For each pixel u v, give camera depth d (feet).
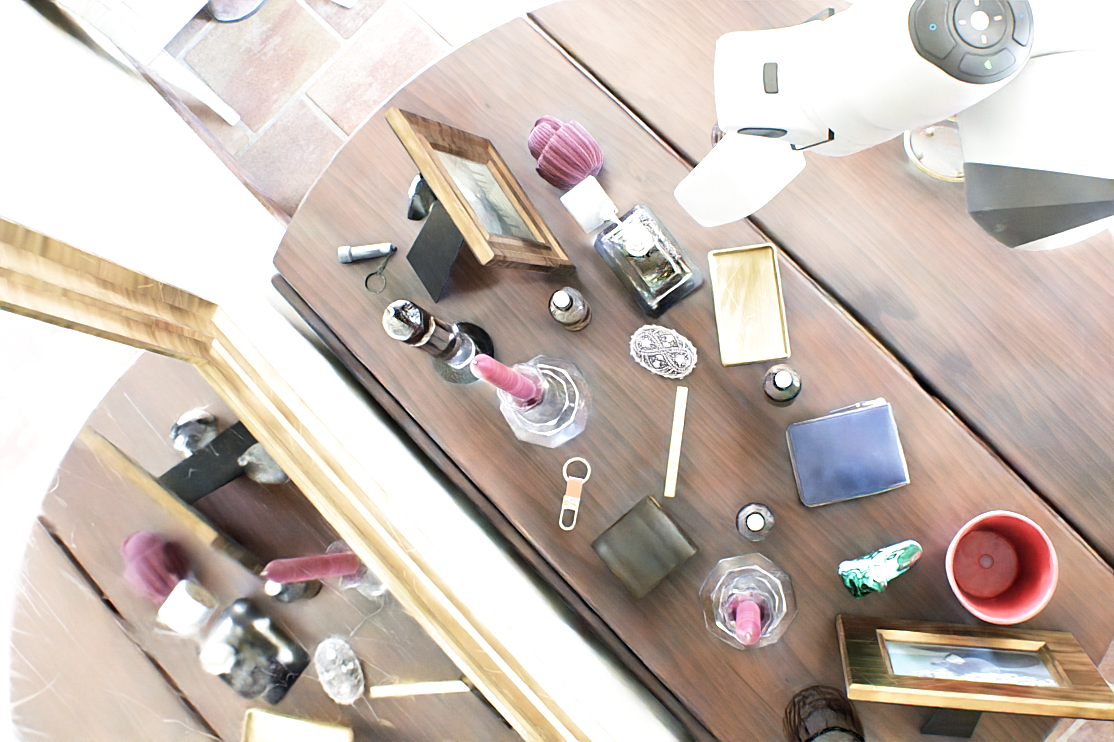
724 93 2.357
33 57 4.433
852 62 2.105
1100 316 3.809
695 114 4.150
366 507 2.597
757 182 2.538
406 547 2.578
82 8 5.410
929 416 3.868
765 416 3.967
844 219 4.006
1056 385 3.806
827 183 4.033
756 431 3.966
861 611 3.825
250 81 7.123
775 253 3.991
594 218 3.790
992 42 1.929
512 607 3.622
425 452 4.266
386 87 6.948
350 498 2.539
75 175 3.474
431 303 4.233
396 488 3.659
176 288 2.570
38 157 3.271
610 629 4.052
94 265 2.235
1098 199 2.091
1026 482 3.804
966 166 2.267
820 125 2.330
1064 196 2.099
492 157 4.197
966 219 3.932
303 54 7.081
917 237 3.954
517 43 4.307
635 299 4.068
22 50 4.357
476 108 4.302
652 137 4.173
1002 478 3.799
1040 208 2.120
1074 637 3.690
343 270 4.311
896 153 4.004
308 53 7.076
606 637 4.046
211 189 5.520
